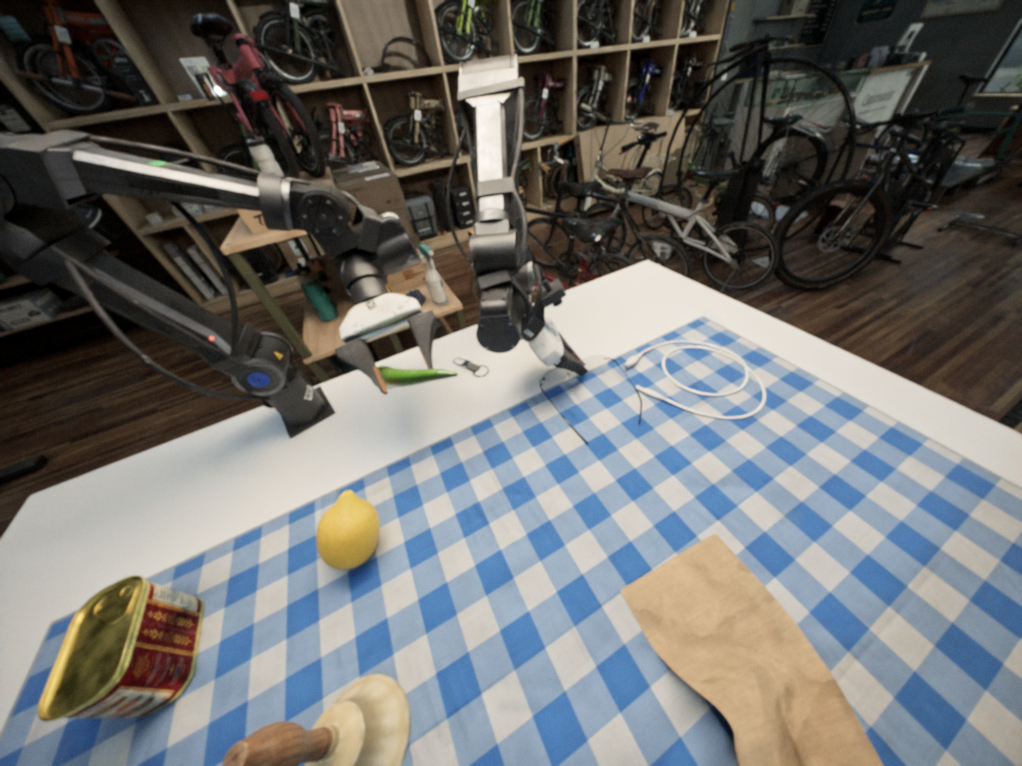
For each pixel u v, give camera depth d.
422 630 0.327
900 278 2.233
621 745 0.257
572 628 0.316
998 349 1.672
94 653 0.271
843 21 5.587
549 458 0.458
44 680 0.324
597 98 3.424
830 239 2.039
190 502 0.465
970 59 4.637
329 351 1.253
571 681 0.288
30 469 1.729
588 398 0.532
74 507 0.478
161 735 0.287
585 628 0.315
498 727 0.272
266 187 0.353
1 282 2.279
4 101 1.971
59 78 1.961
